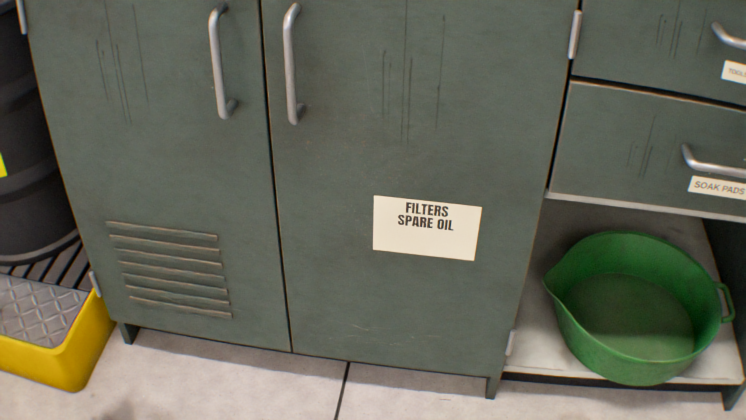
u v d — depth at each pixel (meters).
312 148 0.889
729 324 1.204
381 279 1.026
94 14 0.797
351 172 0.905
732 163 0.793
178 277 1.099
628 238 1.278
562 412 1.189
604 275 1.312
